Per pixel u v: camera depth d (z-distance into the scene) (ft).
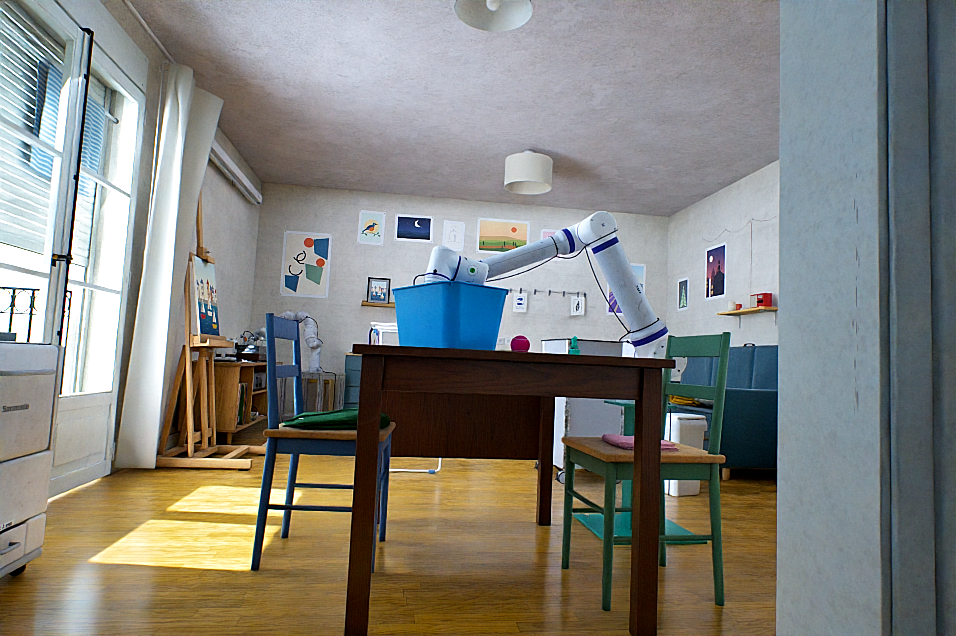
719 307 18.989
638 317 8.078
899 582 1.157
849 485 1.267
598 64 11.692
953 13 1.247
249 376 15.259
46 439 6.079
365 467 4.890
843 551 1.273
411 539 7.714
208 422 13.742
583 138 15.521
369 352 4.859
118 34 10.133
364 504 4.867
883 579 1.173
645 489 5.219
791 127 1.528
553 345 12.717
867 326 1.243
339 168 18.952
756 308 16.073
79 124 8.847
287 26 10.847
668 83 12.335
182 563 6.476
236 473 11.347
